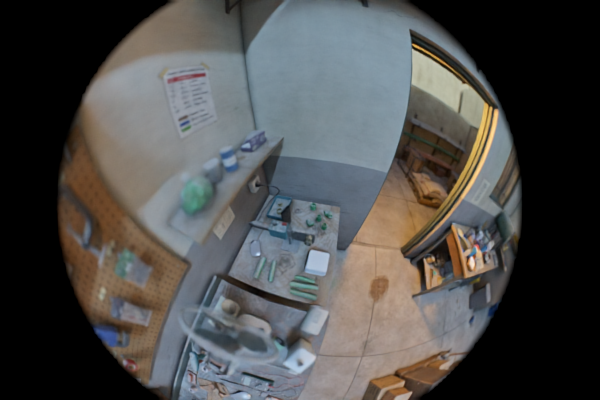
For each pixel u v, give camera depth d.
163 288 0.262
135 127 0.147
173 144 0.297
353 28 0.179
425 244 0.981
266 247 0.792
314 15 0.167
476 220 0.412
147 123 0.181
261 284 0.635
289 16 0.188
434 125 1.795
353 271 1.319
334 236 0.809
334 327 0.917
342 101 0.501
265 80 0.508
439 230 0.772
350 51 0.290
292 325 0.438
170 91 0.200
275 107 0.620
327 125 0.621
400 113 0.415
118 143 0.111
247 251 0.777
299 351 0.252
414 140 2.267
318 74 0.432
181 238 0.388
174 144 0.301
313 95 0.522
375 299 1.035
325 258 0.648
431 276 0.797
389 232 1.589
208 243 0.538
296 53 0.367
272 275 0.651
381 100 0.417
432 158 2.286
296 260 0.724
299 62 0.403
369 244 1.521
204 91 0.323
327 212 0.904
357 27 0.166
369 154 0.652
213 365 0.139
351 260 1.416
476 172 0.266
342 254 1.486
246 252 0.773
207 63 0.259
